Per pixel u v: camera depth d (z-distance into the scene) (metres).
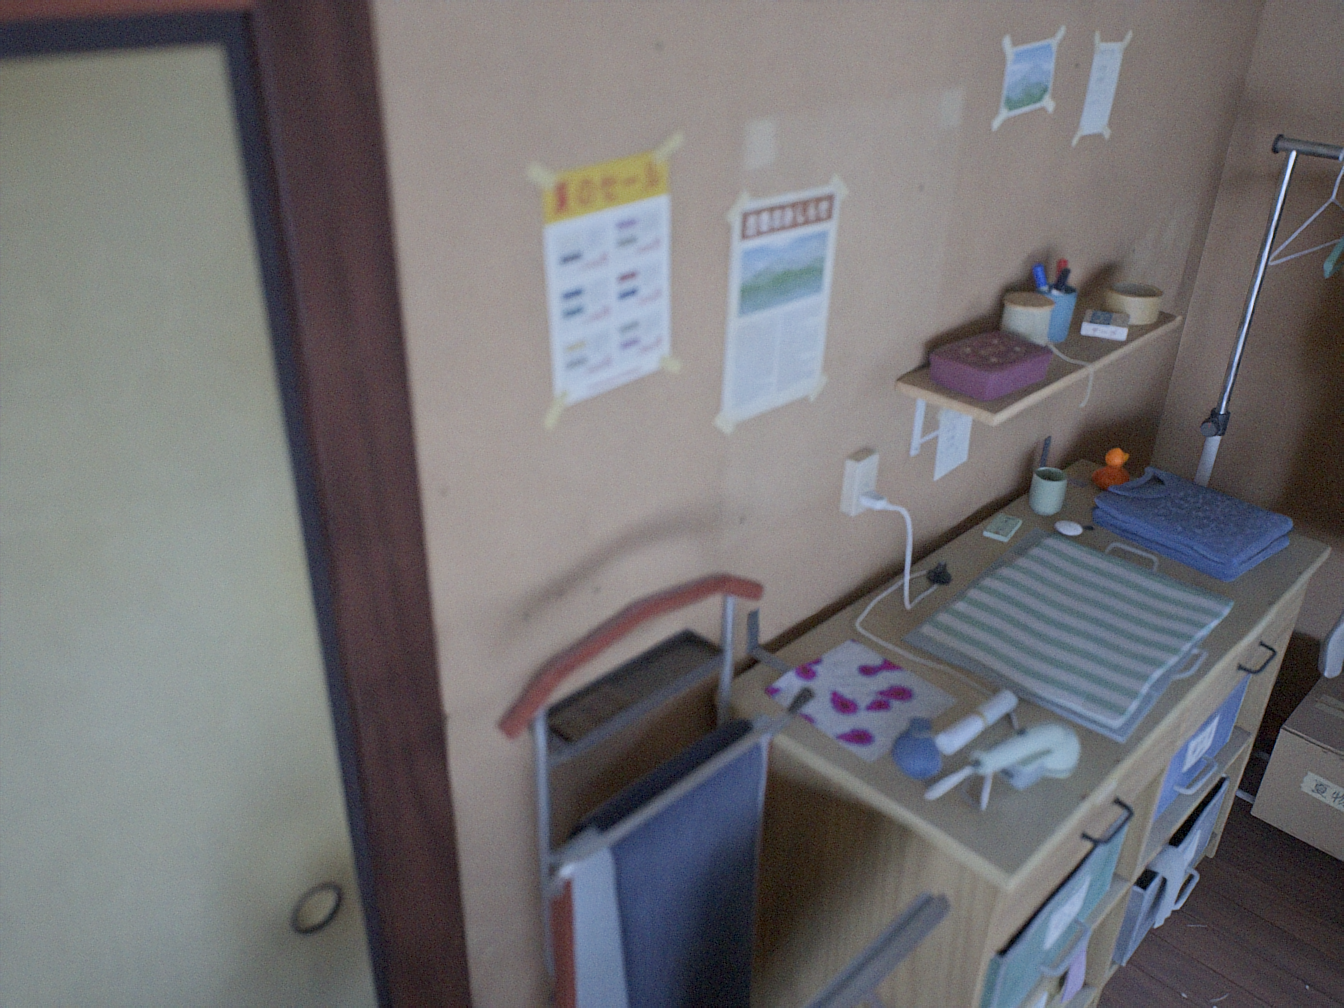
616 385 1.326
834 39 1.386
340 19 0.920
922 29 1.507
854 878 1.579
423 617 1.221
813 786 1.577
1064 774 1.510
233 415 1.002
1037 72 1.753
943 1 1.518
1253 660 1.995
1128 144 2.080
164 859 1.118
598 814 1.303
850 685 1.679
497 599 1.310
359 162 0.977
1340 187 2.316
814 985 1.734
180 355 0.948
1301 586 2.071
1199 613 1.852
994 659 1.728
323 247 0.981
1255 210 2.446
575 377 1.272
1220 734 2.174
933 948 1.508
